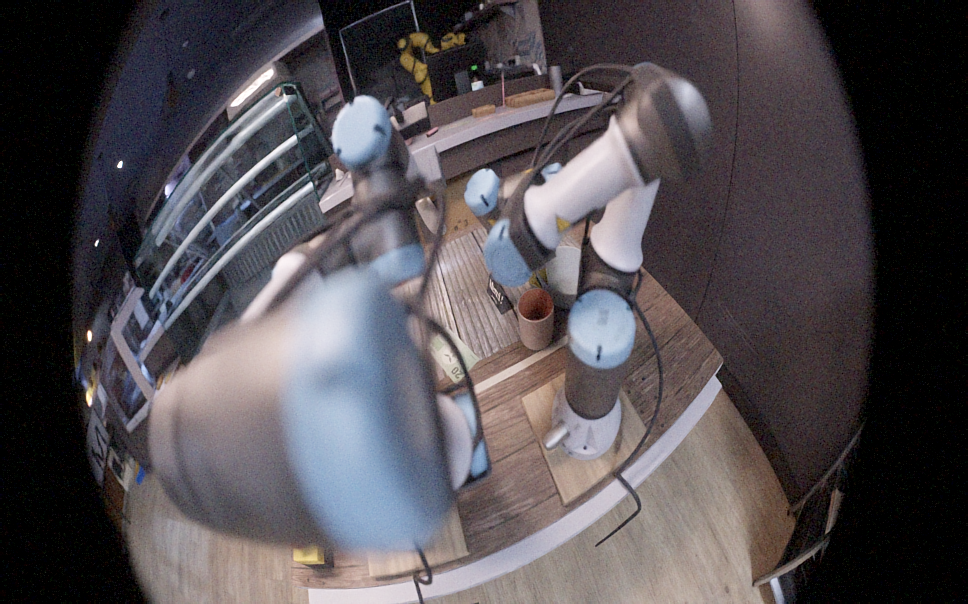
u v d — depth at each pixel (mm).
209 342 96
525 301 579
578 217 250
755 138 461
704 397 361
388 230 240
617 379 286
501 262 297
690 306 1079
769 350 561
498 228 289
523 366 546
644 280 602
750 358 684
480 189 401
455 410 245
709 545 489
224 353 59
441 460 87
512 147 1132
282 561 801
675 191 1004
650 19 721
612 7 889
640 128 170
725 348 854
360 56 4736
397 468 51
